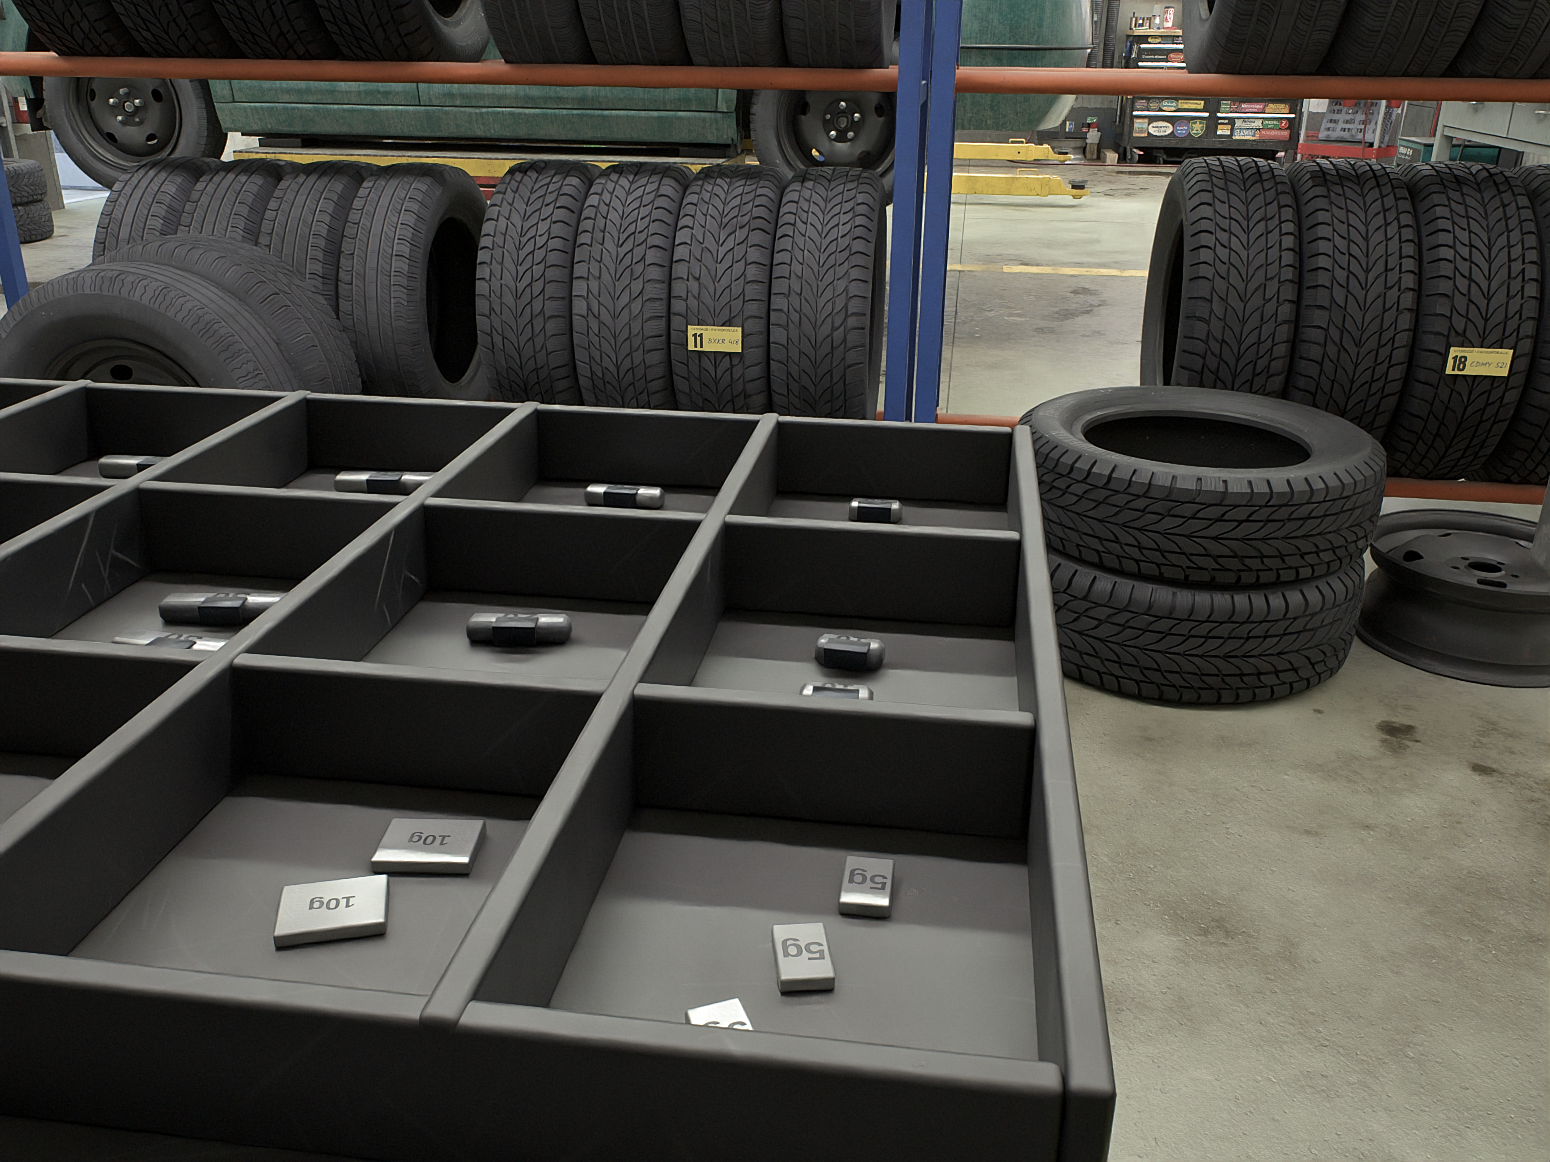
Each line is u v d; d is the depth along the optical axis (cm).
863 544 44.8
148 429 61.5
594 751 30.4
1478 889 168.8
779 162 431.3
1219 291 252.2
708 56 260.9
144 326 233.5
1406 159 540.1
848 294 264.2
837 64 258.9
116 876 30.3
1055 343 466.2
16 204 642.7
